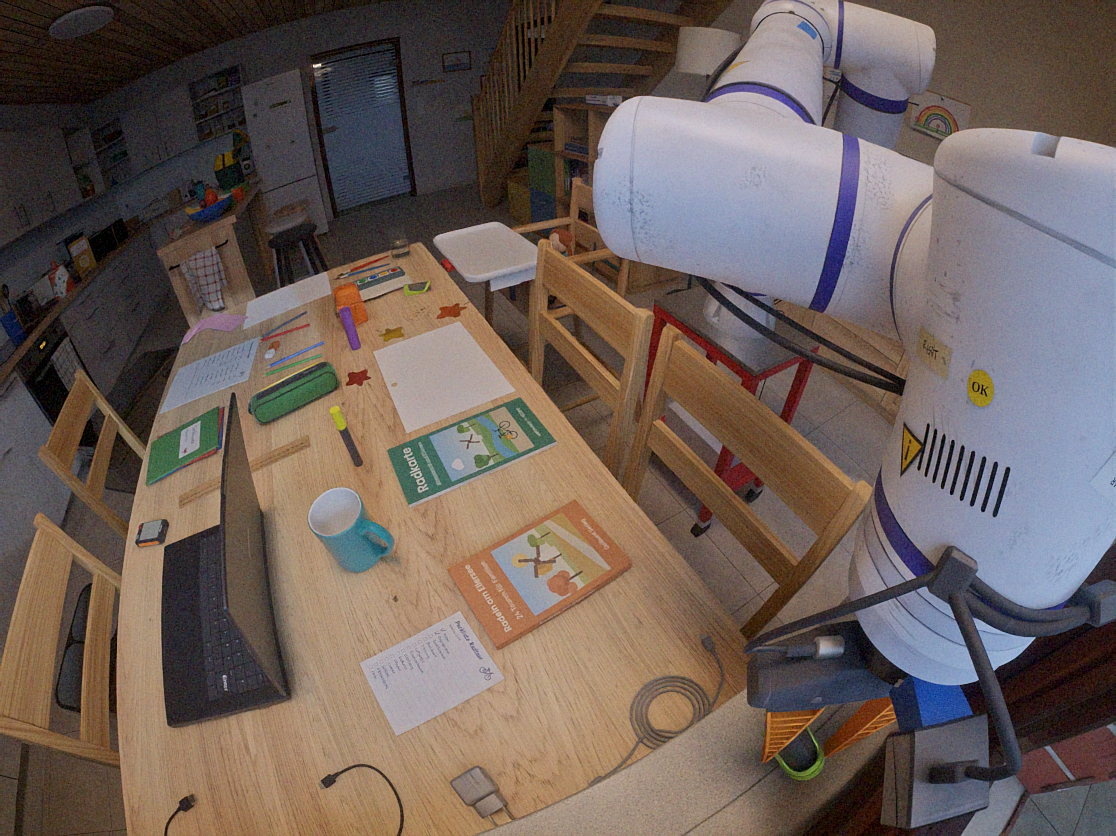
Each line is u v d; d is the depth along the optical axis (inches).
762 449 24.19
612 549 22.14
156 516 23.20
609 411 74.46
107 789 21.24
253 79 113.29
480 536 23.56
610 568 21.34
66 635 35.19
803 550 53.32
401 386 33.14
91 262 71.73
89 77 53.45
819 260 6.59
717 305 42.08
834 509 20.34
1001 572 2.85
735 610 48.16
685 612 19.97
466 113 172.29
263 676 15.98
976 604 2.99
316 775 13.29
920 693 4.42
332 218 173.13
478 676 17.81
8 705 7.25
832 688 6.02
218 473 26.57
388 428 29.82
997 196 2.18
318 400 32.31
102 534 51.67
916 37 11.79
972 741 3.28
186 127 101.97
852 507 19.08
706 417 27.76
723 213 6.99
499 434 28.84
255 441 29.02
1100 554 2.08
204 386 34.60
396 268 48.85
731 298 40.51
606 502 25.09
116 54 51.88
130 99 84.07
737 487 52.52
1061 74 21.42
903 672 4.97
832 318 74.55
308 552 22.38
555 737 15.73
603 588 21.19
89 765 22.37
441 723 16.05
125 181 98.96
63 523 47.36
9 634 9.69
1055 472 2.21
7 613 24.50
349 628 19.22
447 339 37.69
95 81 58.81
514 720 16.32
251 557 17.23
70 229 73.80
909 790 3.25
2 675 7.83
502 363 34.89
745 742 11.26
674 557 22.30
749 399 24.38
